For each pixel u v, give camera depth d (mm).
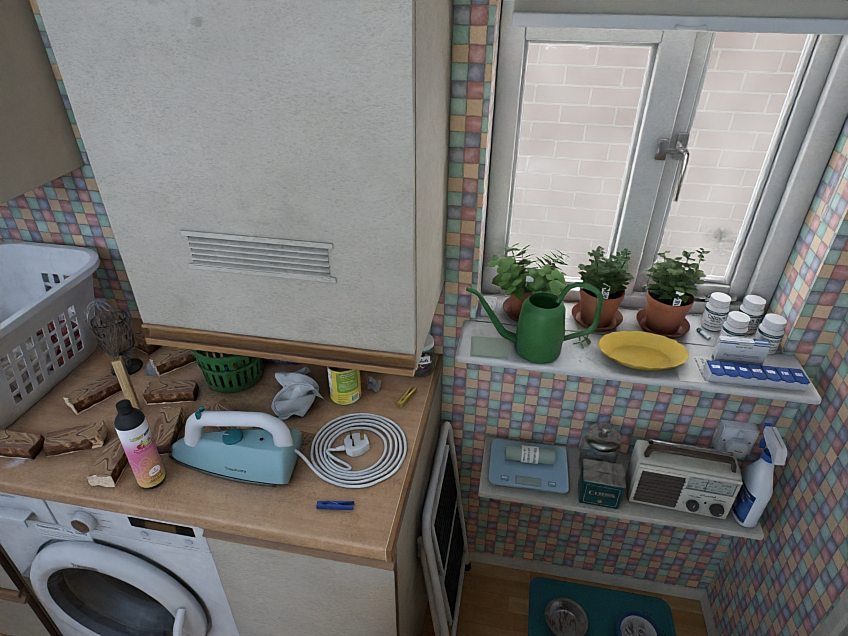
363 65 770
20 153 1204
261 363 1395
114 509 1104
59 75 1268
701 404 1431
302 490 1118
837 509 1187
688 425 1475
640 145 1250
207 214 950
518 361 1278
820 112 1150
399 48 750
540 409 1540
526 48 1212
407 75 767
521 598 1855
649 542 1753
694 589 1832
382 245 919
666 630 1768
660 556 1779
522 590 1878
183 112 857
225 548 1144
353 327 1024
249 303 1039
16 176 1201
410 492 1168
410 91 778
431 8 842
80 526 1192
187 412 1305
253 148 868
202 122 860
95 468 1122
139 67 832
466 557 1896
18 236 1552
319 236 932
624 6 1055
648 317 1371
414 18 742
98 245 1516
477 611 1818
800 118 1189
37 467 1165
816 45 1118
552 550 1864
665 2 1039
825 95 1135
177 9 776
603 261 1366
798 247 1288
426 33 825
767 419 1418
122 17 796
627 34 1138
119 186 952
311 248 951
